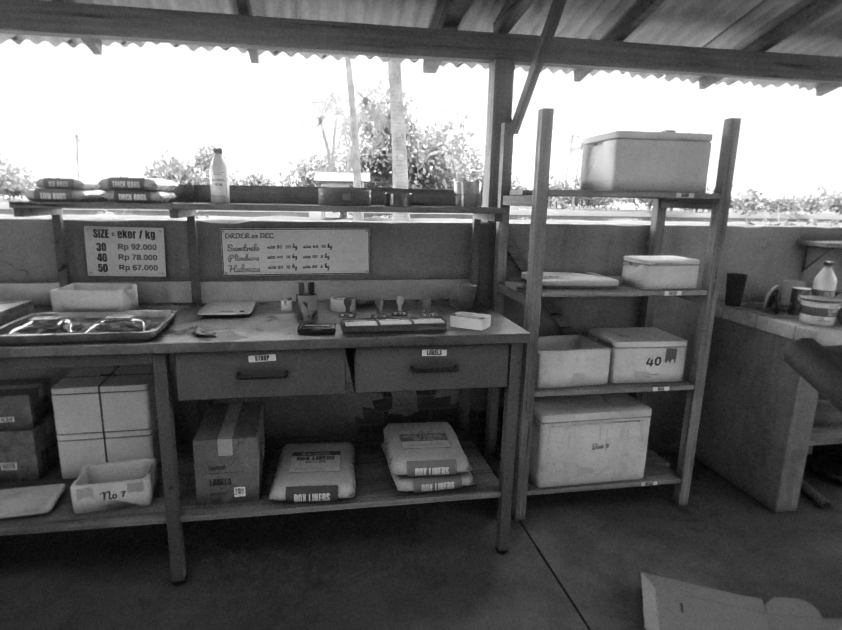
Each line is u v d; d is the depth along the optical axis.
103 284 2.063
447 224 2.379
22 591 1.783
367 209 1.959
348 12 2.291
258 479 1.881
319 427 2.477
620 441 2.260
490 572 1.918
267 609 1.728
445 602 1.771
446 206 2.180
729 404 2.561
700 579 1.898
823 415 2.394
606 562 1.981
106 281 2.191
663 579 1.890
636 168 2.045
